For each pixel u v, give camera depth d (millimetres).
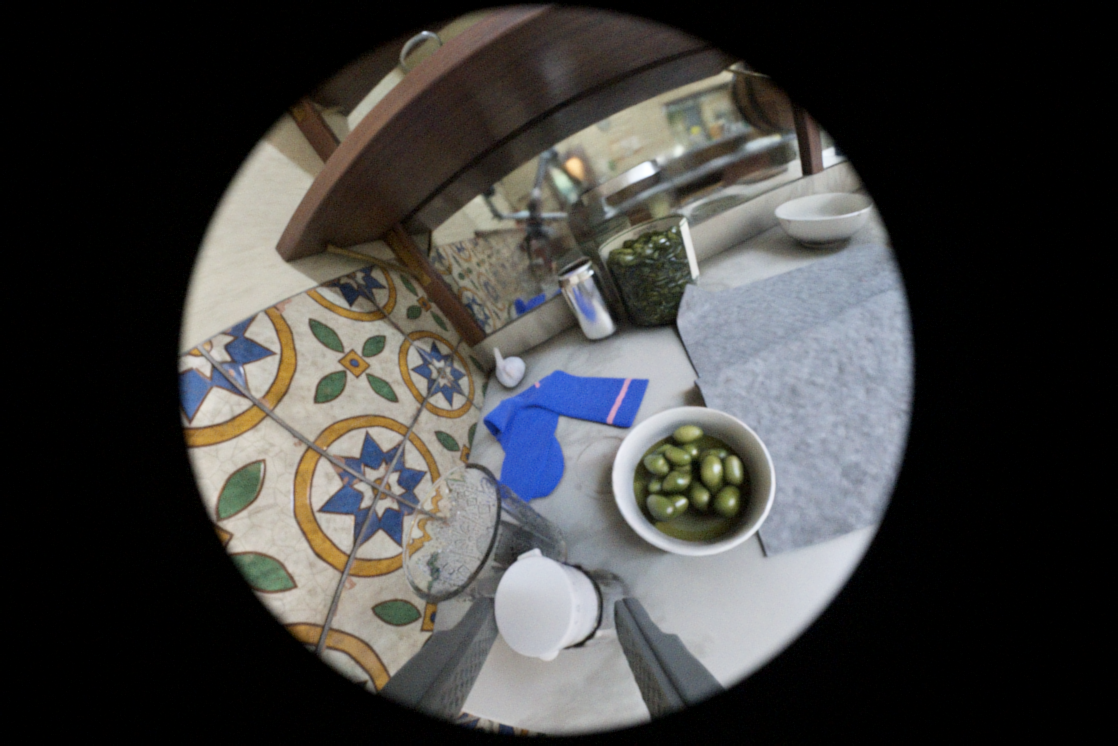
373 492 179
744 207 307
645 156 284
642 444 169
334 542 128
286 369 149
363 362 229
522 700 86
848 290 158
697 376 214
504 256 378
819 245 221
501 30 86
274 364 140
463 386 388
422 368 315
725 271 311
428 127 152
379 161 153
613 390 262
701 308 270
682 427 152
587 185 313
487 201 324
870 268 150
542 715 76
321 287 206
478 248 367
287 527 105
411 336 320
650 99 231
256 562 77
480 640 55
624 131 263
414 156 182
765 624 68
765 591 80
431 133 163
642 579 121
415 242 353
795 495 102
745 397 161
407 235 344
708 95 216
